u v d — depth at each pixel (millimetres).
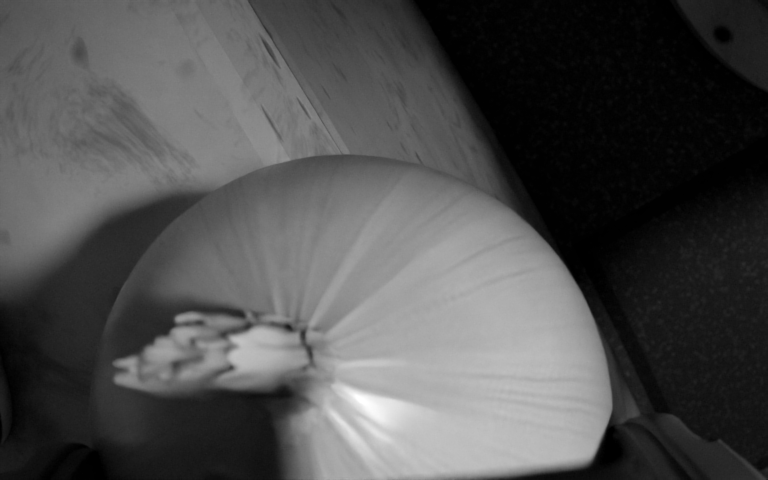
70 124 201
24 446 248
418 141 554
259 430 74
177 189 198
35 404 239
